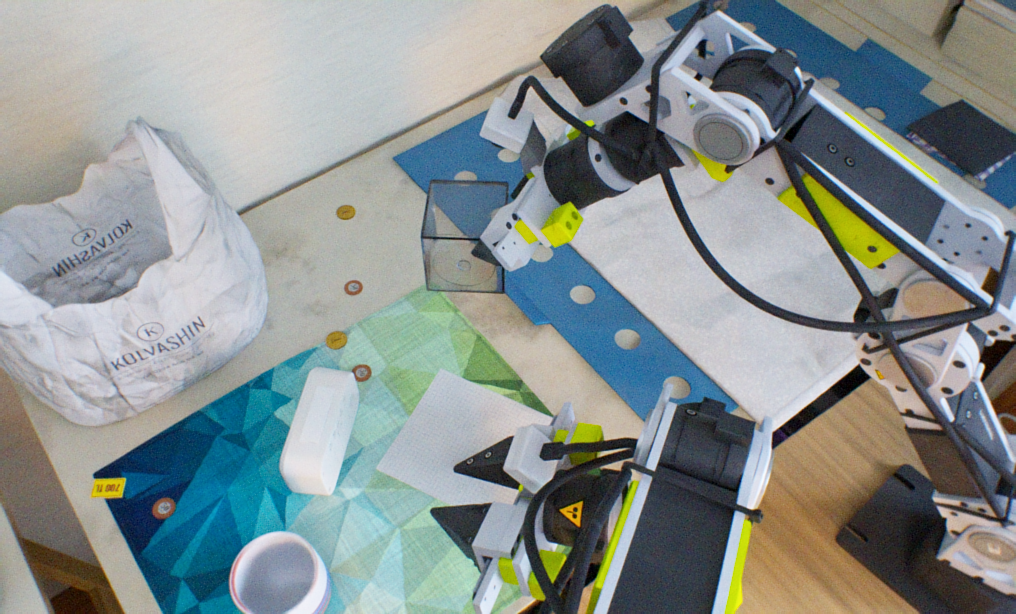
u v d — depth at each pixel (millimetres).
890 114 1294
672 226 1168
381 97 1237
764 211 1181
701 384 1031
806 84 605
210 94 1062
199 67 1028
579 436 696
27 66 905
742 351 1051
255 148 1161
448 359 1057
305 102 1160
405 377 1044
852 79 1340
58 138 980
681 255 1139
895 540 909
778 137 571
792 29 1413
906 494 939
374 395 1031
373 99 1230
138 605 895
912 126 1269
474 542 639
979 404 731
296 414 937
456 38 1249
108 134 1015
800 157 570
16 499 1345
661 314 1086
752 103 578
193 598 896
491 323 1092
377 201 1215
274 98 1125
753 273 1120
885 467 968
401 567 911
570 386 1037
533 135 718
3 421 1219
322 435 920
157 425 1015
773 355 1047
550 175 725
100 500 962
